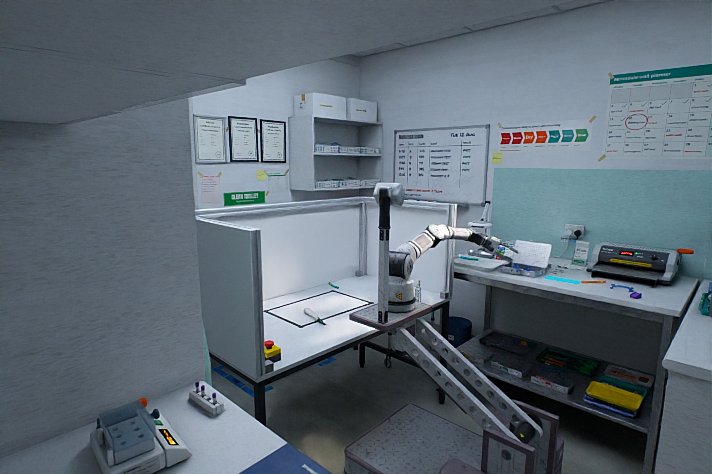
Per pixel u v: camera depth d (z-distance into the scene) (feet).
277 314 7.426
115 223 3.353
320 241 9.044
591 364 8.691
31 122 2.877
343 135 12.658
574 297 7.152
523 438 5.081
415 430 6.693
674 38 7.661
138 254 3.509
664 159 7.975
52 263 3.080
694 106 7.577
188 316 3.896
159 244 3.624
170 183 3.630
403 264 5.982
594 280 7.635
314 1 0.688
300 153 10.975
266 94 10.599
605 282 7.452
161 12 0.743
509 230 10.208
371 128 12.721
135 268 3.505
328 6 0.710
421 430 6.693
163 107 3.513
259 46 0.958
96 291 3.313
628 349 8.774
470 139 10.608
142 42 0.930
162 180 3.578
